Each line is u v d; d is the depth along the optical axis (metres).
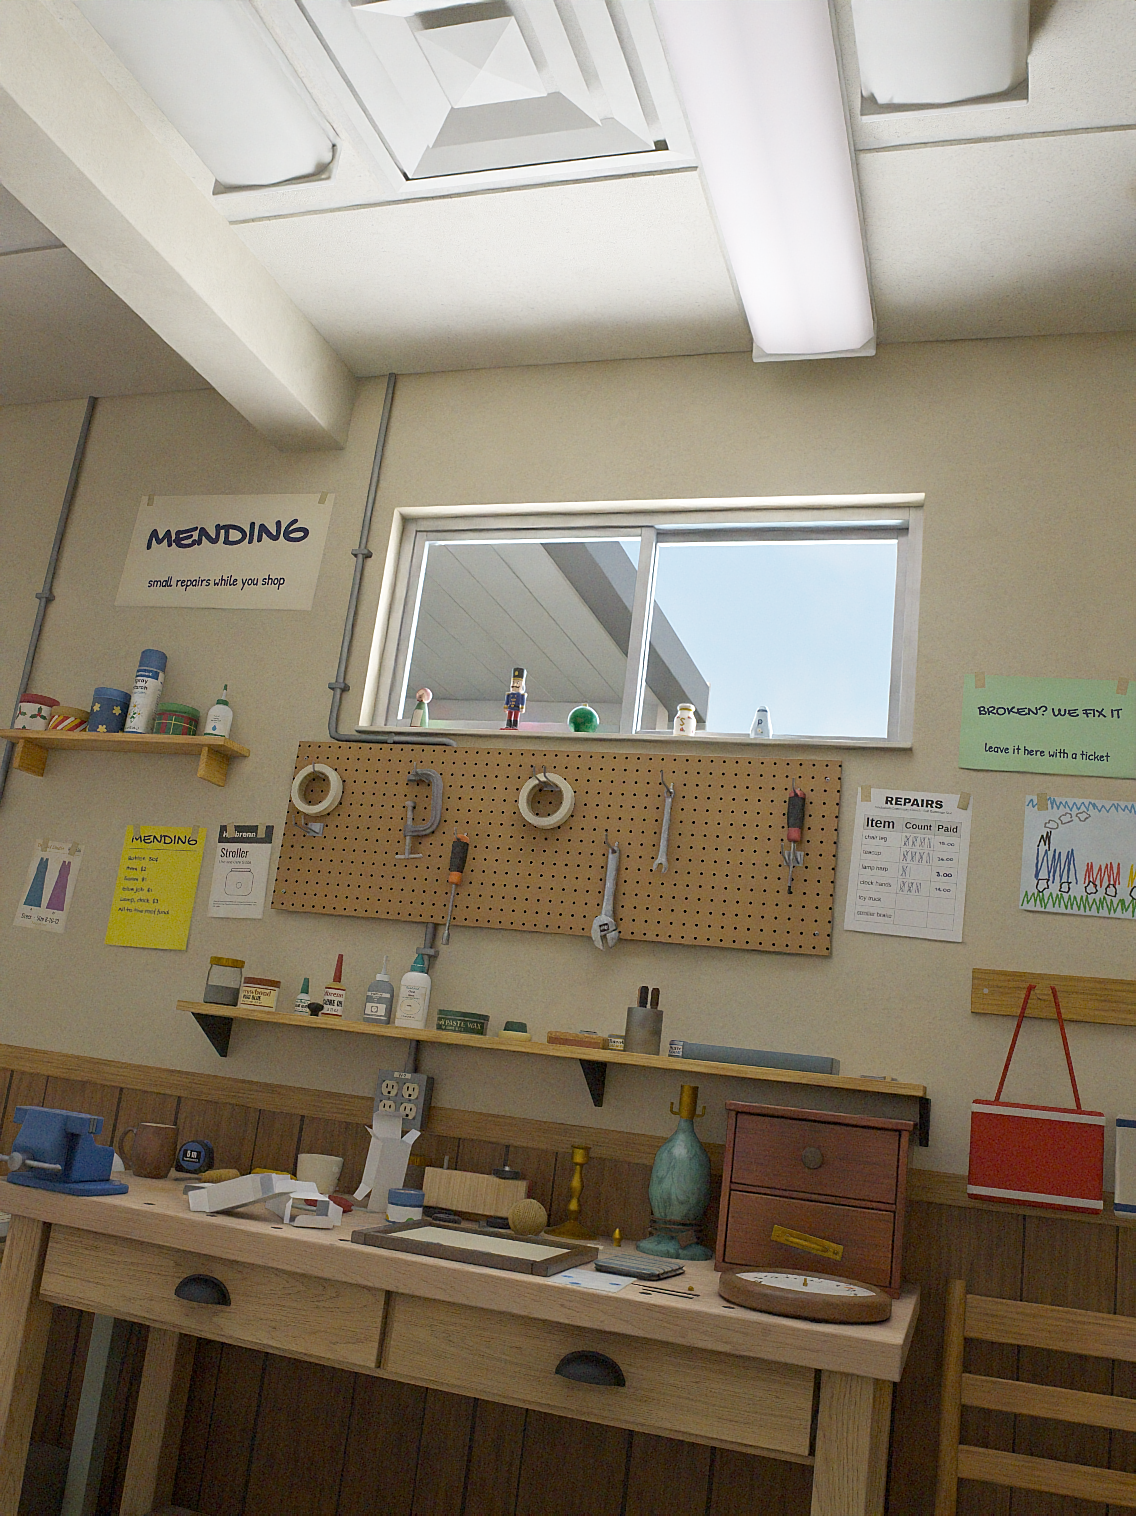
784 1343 1.649
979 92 1.859
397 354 2.946
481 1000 2.557
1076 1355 2.075
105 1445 2.456
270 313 2.694
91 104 2.127
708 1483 2.189
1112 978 2.219
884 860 2.392
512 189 2.339
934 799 2.396
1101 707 2.348
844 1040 2.328
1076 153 2.067
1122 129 2.004
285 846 2.760
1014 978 2.253
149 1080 2.727
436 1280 1.807
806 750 2.497
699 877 2.467
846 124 2.043
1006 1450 2.067
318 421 2.910
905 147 2.113
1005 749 2.378
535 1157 2.437
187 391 3.235
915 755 2.430
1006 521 2.500
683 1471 2.206
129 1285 2.007
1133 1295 2.074
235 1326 1.936
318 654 2.897
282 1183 2.020
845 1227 2.018
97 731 2.905
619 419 2.827
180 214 2.380
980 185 2.172
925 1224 2.200
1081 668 2.379
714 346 2.763
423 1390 2.379
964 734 2.408
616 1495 2.228
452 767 2.691
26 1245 2.069
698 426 2.763
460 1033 2.412
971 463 2.554
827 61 1.864
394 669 2.901
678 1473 2.208
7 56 1.937
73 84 2.082
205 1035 2.722
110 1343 2.467
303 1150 2.582
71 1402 2.584
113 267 2.390
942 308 2.527
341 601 2.917
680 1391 1.722
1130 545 2.413
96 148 2.146
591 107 2.079
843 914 2.390
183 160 2.352
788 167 2.065
